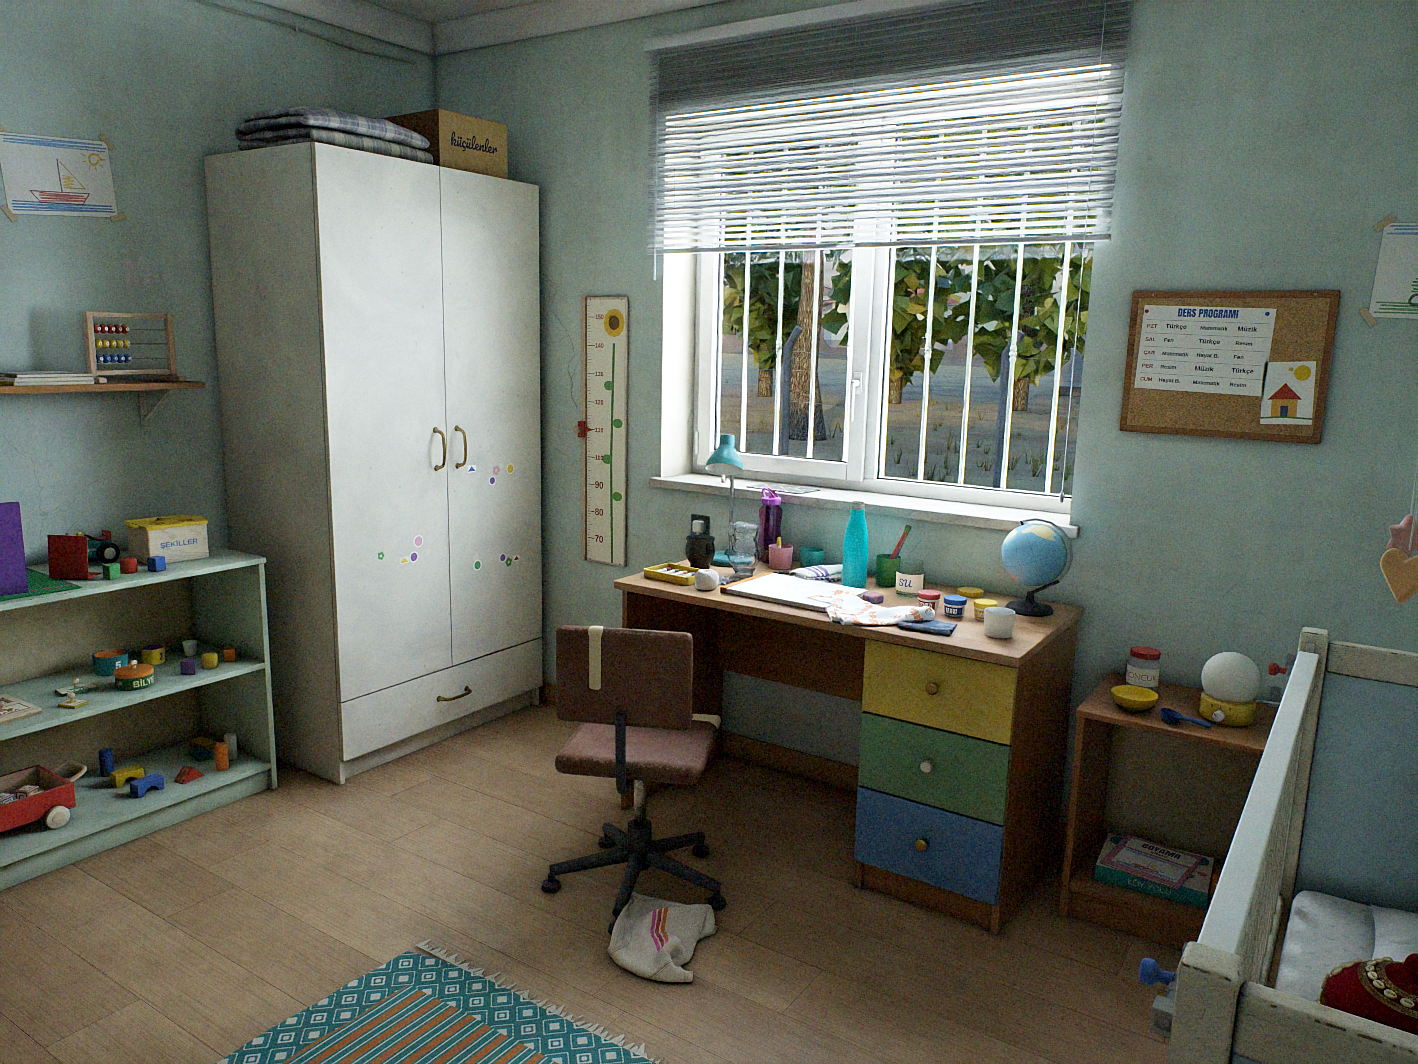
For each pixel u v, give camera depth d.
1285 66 2.393
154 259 3.121
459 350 3.443
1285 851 1.875
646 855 2.689
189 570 2.914
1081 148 2.644
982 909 2.559
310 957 2.375
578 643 2.408
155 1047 2.067
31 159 2.811
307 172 2.938
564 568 3.894
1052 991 2.315
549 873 2.692
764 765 3.498
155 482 3.206
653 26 3.333
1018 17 2.665
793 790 3.316
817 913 2.608
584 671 2.419
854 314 3.267
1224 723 2.427
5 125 2.752
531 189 3.629
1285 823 1.721
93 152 2.939
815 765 3.384
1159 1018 0.856
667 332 3.506
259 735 3.229
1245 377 2.514
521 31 3.613
